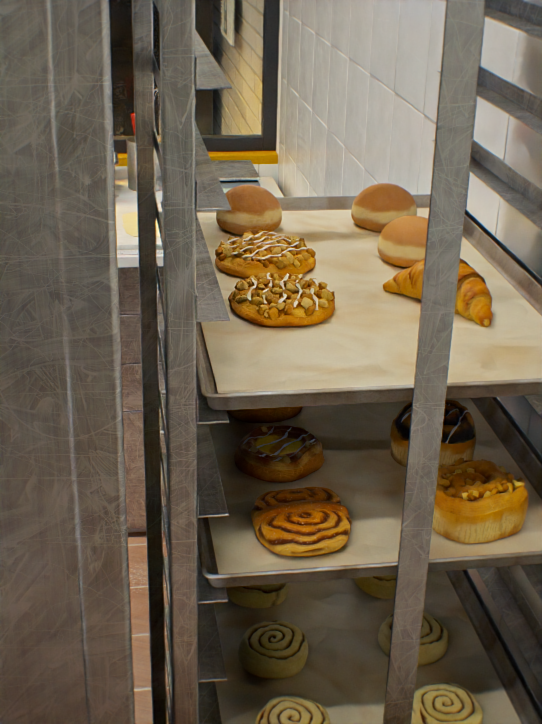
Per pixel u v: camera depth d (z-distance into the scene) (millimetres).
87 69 690
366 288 1225
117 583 859
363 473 1226
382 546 1095
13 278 743
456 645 1394
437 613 1454
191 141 831
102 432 801
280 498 1120
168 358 905
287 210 1497
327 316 1131
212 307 920
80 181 720
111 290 756
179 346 901
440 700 1249
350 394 961
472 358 1057
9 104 694
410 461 983
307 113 2966
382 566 1041
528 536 1117
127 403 2977
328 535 1068
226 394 939
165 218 854
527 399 1202
